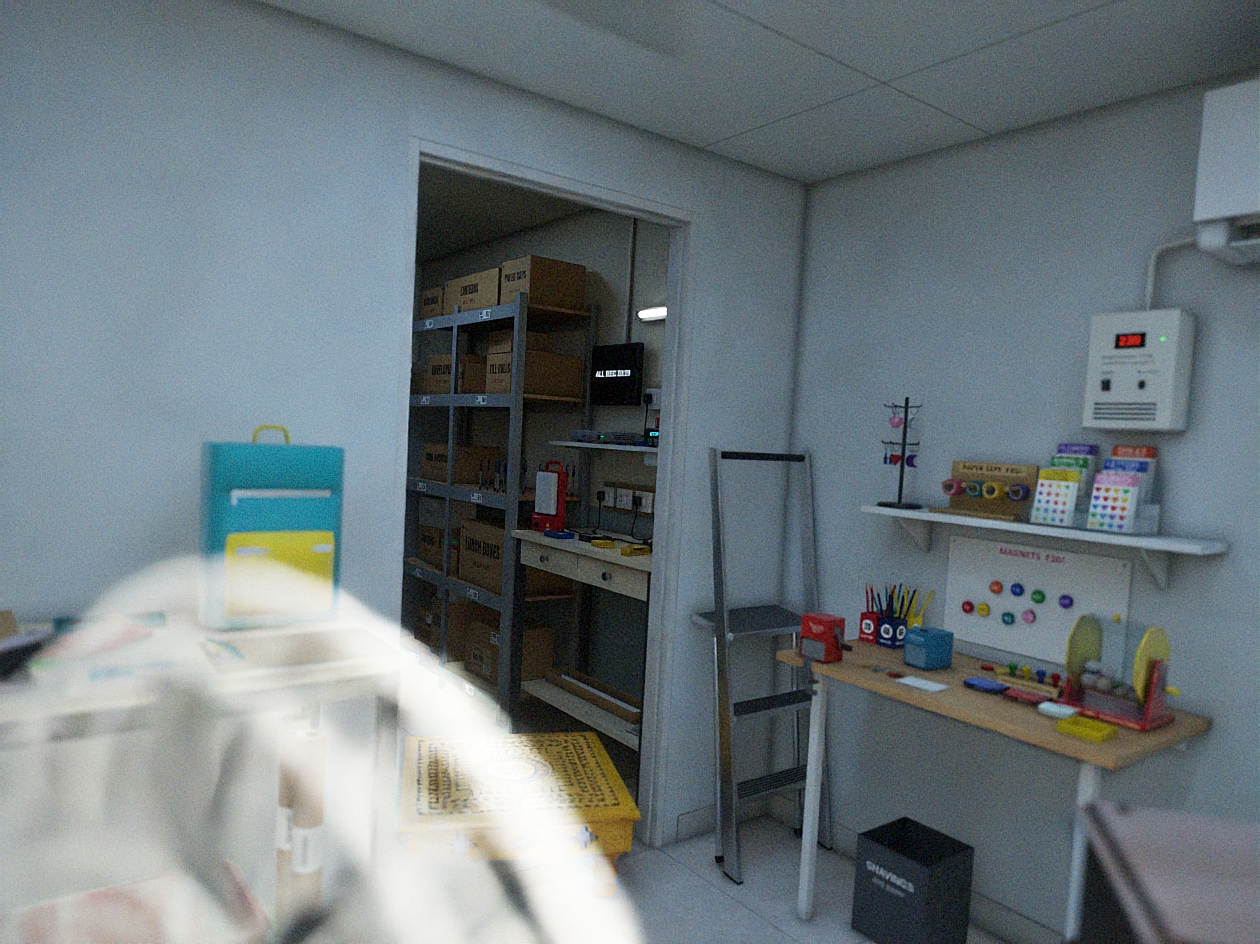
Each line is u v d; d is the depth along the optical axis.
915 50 1.931
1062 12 1.732
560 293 3.885
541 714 4.019
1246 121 1.721
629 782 3.287
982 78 2.055
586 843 2.406
